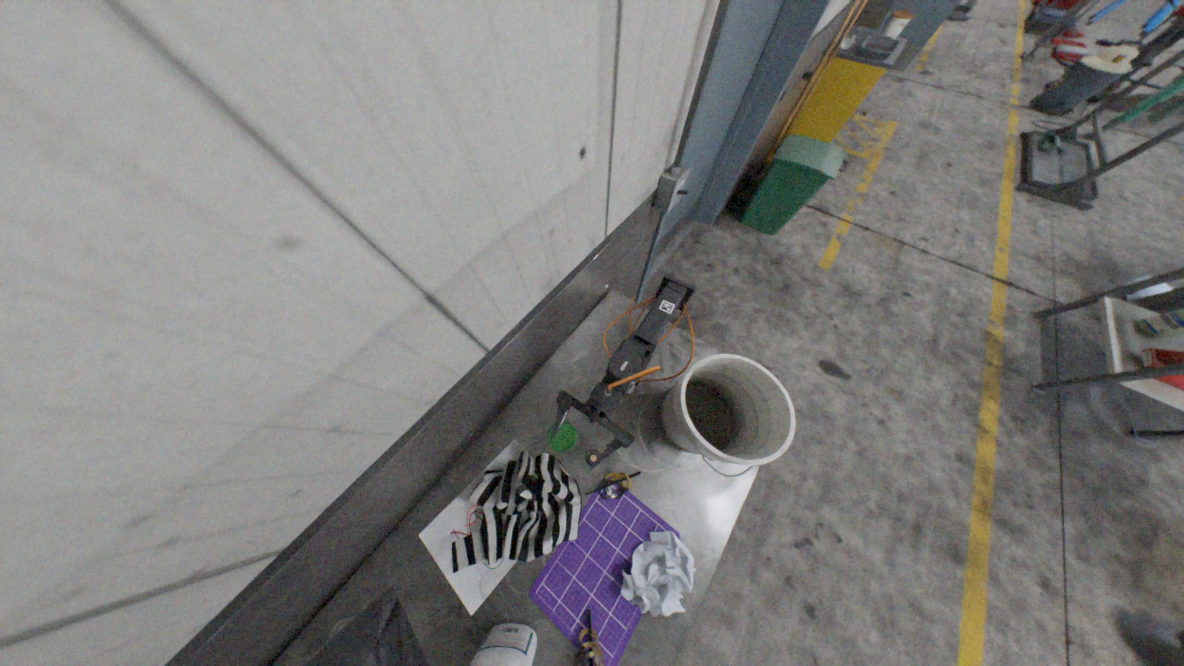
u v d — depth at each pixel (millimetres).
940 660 1157
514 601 608
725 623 1210
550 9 279
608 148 501
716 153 1836
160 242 170
